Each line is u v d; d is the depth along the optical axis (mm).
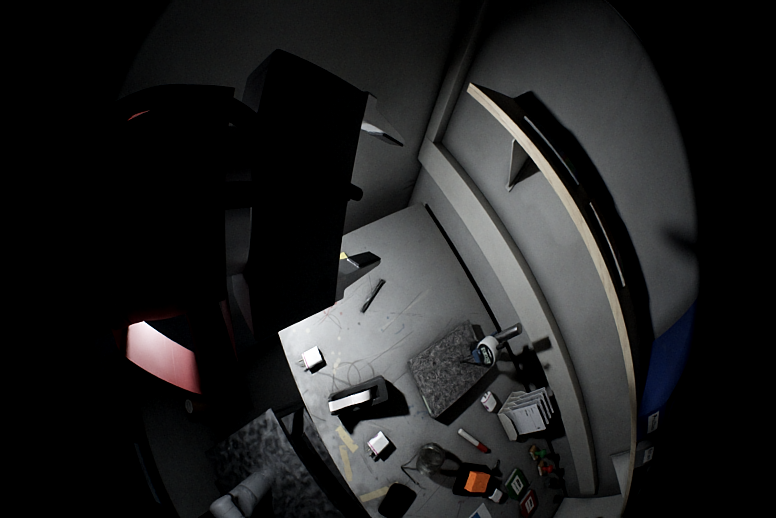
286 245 86
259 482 365
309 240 98
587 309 364
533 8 187
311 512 407
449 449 464
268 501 372
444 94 528
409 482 404
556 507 328
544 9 164
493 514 359
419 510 364
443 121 597
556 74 250
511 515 349
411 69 434
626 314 161
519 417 470
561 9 123
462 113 553
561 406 436
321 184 85
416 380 518
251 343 1031
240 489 267
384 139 152
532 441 498
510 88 381
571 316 420
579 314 392
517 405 496
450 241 827
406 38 350
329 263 116
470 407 531
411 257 704
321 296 119
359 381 503
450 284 697
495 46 348
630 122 117
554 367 458
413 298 642
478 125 523
